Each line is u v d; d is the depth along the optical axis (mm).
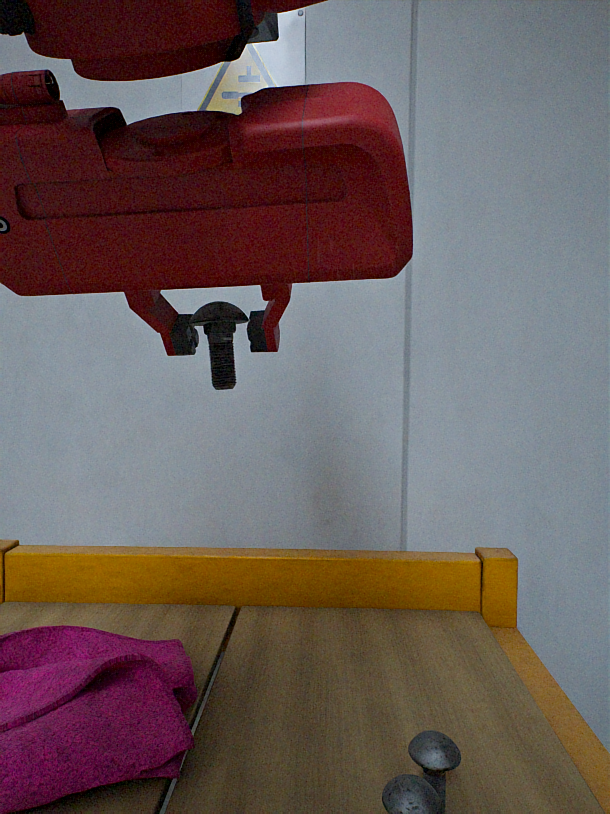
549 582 725
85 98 709
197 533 740
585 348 705
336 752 411
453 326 709
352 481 727
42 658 502
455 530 726
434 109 693
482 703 472
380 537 730
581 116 687
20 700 421
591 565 722
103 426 735
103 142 242
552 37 683
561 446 713
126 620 622
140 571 674
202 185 242
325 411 723
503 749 416
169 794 764
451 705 468
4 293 729
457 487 722
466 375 712
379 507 728
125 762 375
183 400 729
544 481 717
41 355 733
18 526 749
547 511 719
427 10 687
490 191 697
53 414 737
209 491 735
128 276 271
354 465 726
